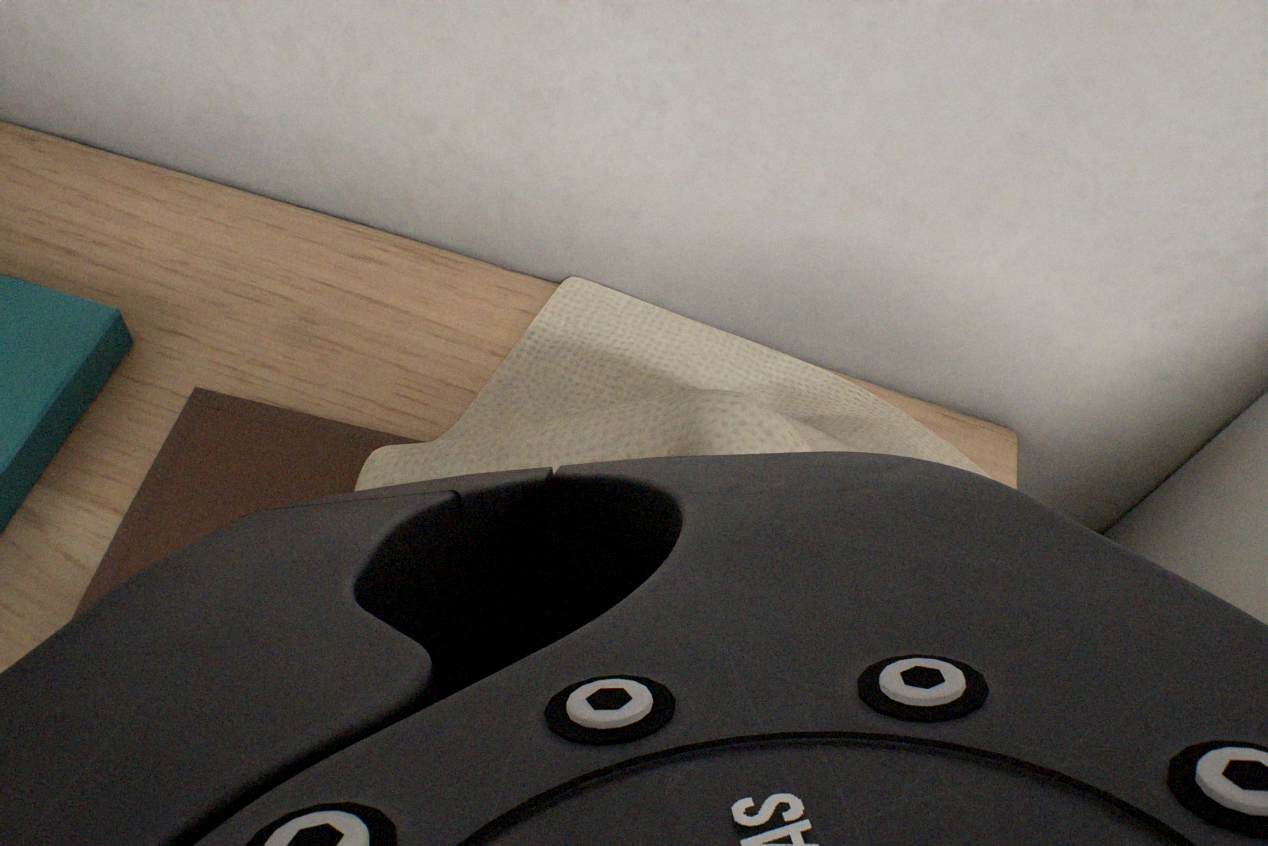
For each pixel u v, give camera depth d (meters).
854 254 0.225
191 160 0.255
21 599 0.174
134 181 0.250
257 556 0.055
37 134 0.254
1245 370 0.219
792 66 0.188
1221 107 0.167
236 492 0.195
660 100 0.203
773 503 0.060
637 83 0.201
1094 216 0.197
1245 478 0.218
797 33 0.181
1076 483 0.274
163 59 0.225
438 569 0.070
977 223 0.208
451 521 0.073
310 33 0.209
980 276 0.220
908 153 0.197
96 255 0.231
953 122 0.188
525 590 0.087
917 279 0.226
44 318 0.199
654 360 0.245
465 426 0.220
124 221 0.240
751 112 0.200
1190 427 0.241
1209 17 0.154
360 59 0.212
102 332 0.201
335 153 0.240
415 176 0.240
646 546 0.074
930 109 0.187
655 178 0.222
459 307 0.244
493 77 0.208
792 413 0.235
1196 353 0.220
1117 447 0.256
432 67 0.210
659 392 0.239
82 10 0.217
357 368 0.226
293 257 0.244
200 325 0.224
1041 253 0.209
